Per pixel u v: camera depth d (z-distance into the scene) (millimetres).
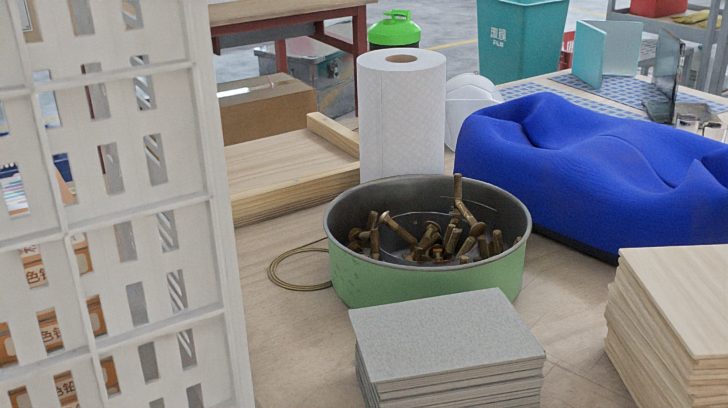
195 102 449
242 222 1048
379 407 636
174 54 439
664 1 3432
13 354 580
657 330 633
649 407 667
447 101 1273
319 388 728
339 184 1116
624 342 711
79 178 436
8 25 386
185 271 498
